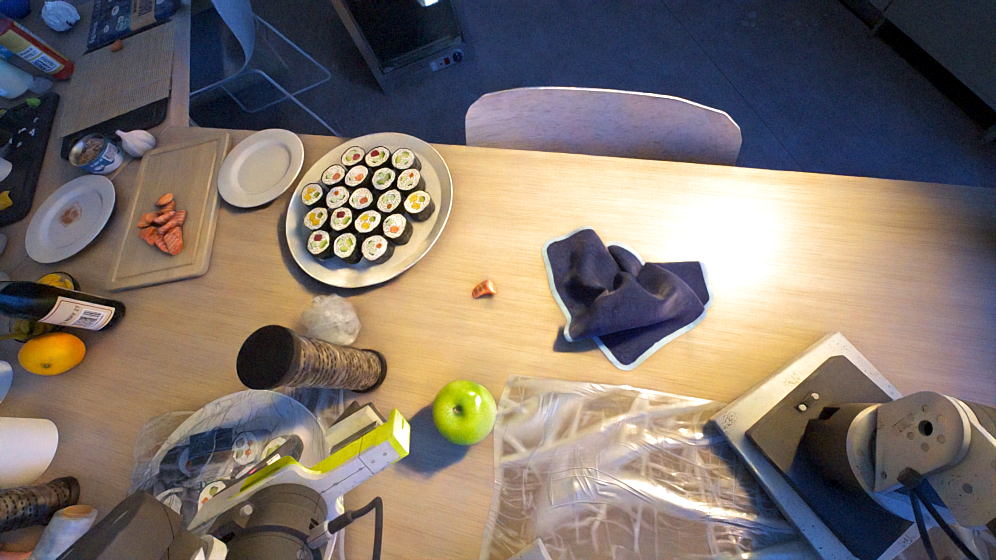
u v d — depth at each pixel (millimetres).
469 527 412
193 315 563
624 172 543
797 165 1317
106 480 490
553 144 628
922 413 264
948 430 243
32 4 1002
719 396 422
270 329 333
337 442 278
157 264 593
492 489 422
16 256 664
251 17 1245
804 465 359
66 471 503
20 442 481
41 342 513
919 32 1288
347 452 262
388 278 515
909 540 339
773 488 368
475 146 642
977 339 404
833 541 347
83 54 853
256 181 631
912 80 1372
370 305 526
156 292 588
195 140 684
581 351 462
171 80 780
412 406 467
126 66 803
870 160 1285
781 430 372
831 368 385
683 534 381
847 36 1484
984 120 1256
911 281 435
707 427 412
